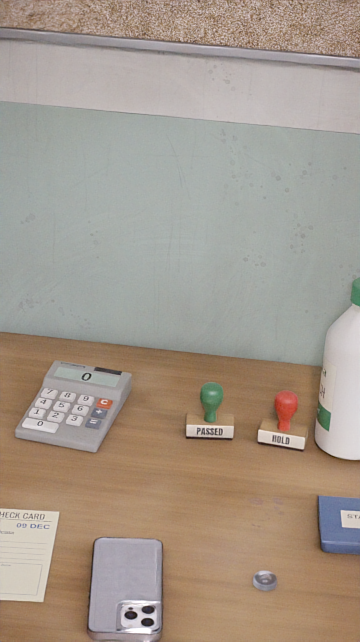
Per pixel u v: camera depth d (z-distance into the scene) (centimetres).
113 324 179.8
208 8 155.9
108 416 161.8
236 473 155.1
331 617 134.0
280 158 165.1
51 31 159.7
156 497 150.3
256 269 172.9
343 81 159.3
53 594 135.1
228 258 172.7
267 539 144.6
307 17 154.8
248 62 159.8
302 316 175.3
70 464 155.2
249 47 157.4
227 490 152.1
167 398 168.8
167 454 157.9
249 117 163.1
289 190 167.0
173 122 164.7
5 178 171.6
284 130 163.3
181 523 146.4
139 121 165.3
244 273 173.4
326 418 157.1
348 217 167.6
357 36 155.0
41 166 170.0
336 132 162.5
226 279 174.2
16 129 168.1
